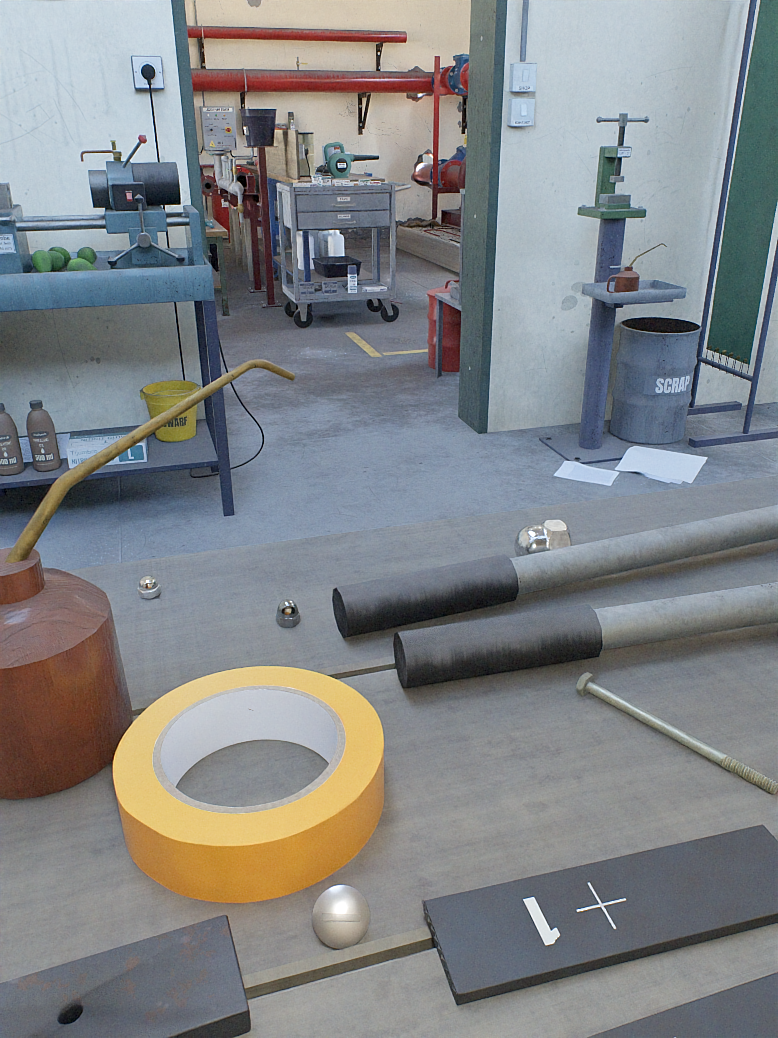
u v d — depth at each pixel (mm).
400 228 8857
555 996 289
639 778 387
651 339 3188
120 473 2585
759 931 312
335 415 3714
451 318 4247
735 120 3211
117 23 2551
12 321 2800
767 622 484
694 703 437
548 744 409
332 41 9300
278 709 403
